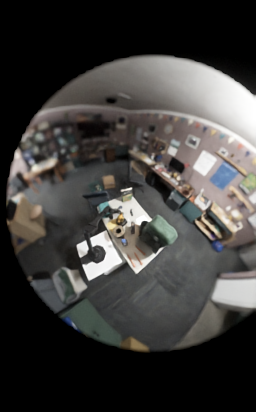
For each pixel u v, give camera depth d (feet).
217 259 5.152
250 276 1.810
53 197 4.398
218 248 5.431
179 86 1.230
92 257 1.823
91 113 4.796
